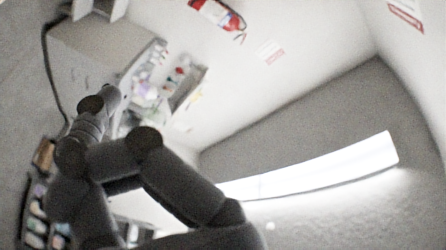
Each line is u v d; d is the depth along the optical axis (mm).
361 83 1092
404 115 698
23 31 284
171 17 1049
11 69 316
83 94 1016
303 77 1428
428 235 259
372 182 761
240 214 75
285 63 1333
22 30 270
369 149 831
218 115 2071
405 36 401
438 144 402
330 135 1195
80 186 54
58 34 559
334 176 973
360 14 780
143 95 1570
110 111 108
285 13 956
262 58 1323
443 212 233
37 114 838
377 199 681
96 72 821
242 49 1273
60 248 726
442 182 319
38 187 835
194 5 845
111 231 57
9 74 311
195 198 72
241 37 1179
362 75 1102
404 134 669
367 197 746
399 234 440
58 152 59
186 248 53
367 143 859
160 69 1511
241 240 62
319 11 878
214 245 59
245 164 1913
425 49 284
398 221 491
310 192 1120
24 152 697
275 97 1703
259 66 1400
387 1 355
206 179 83
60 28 571
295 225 1070
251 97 1746
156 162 75
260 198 1492
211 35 1184
